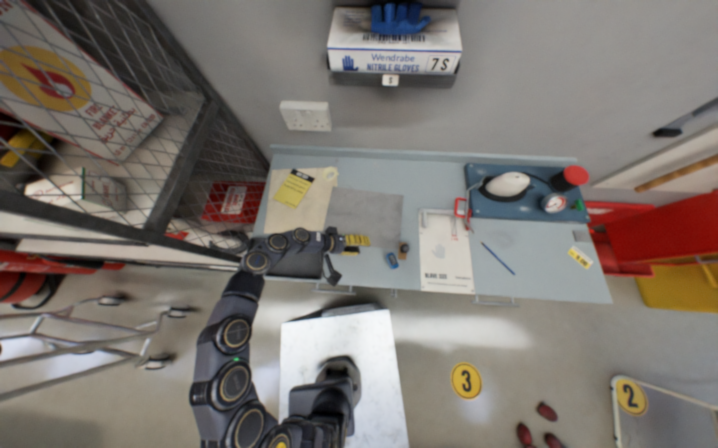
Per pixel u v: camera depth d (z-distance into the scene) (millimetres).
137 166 505
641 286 1453
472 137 716
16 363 722
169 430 1235
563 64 480
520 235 711
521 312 1431
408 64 381
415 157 811
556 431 1204
